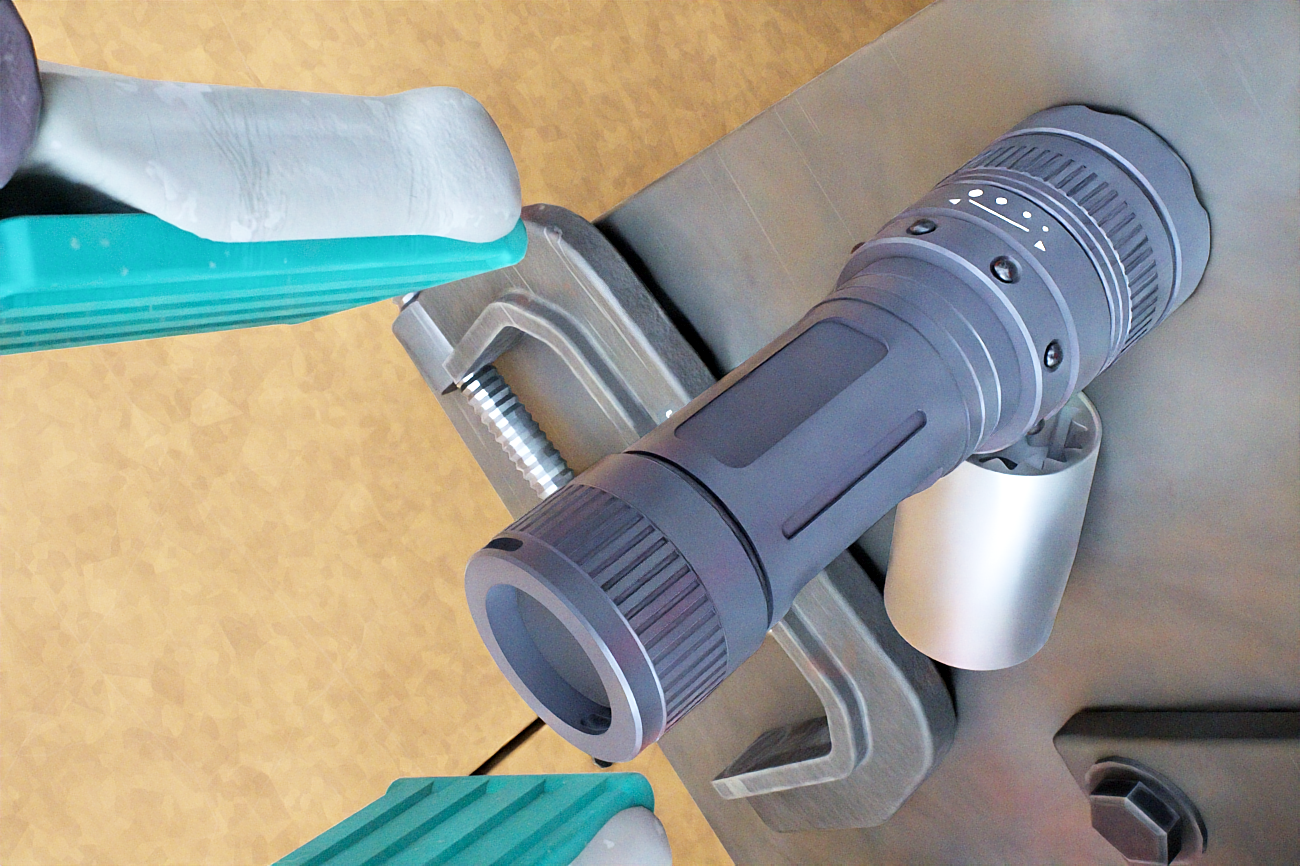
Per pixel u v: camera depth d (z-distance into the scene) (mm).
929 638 252
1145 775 258
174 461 429
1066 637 273
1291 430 212
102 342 100
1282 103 188
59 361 420
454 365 357
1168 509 238
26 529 407
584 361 310
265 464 441
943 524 235
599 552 156
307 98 91
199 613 424
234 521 434
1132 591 254
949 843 342
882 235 196
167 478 427
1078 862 307
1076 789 295
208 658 422
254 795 420
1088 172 196
